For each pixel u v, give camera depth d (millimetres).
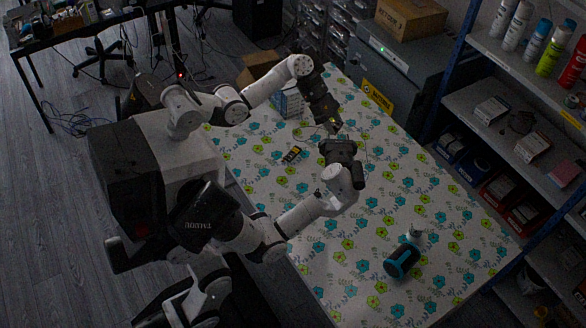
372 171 1661
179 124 893
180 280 2179
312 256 1412
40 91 3146
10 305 2010
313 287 1338
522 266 2120
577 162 1663
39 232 2319
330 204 1161
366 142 1763
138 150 923
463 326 2044
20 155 2701
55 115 2705
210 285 1481
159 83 1105
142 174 878
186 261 1264
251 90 1271
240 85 3058
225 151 1705
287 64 1319
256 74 3157
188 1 2724
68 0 2585
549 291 2019
